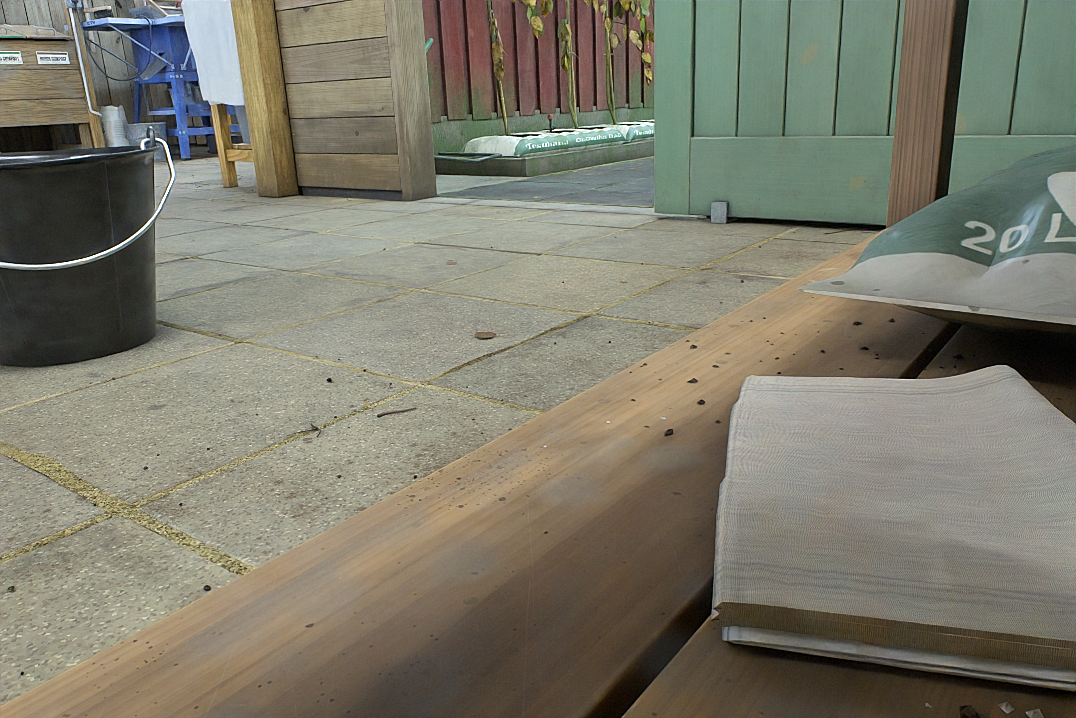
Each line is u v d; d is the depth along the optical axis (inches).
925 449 12.00
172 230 88.90
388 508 12.04
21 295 41.04
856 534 9.84
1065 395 15.13
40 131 211.58
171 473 29.51
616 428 14.53
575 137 142.40
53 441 32.82
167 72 208.84
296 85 112.30
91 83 201.21
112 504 27.37
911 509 10.35
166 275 64.94
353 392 36.96
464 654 8.81
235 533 25.21
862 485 11.02
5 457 31.59
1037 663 8.03
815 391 14.43
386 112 103.57
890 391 14.28
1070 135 60.14
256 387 38.12
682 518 11.40
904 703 7.85
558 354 41.03
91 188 40.81
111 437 32.98
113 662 8.93
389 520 11.69
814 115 70.83
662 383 16.65
